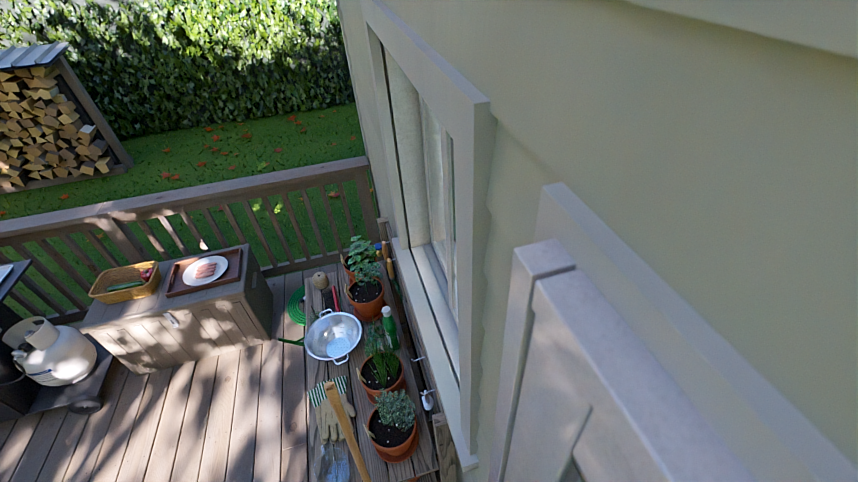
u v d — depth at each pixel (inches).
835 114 4.81
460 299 25.12
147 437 87.53
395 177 52.95
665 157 7.34
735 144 6.04
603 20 8.35
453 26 17.09
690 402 6.98
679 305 7.34
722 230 6.46
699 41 6.35
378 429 50.87
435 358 46.60
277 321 111.18
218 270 96.25
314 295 76.09
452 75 17.01
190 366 101.14
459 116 16.52
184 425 89.23
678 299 7.45
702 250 6.88
